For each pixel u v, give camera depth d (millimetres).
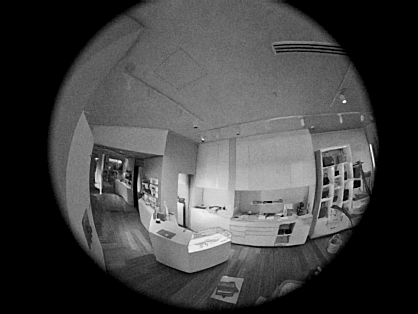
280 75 840
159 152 2439
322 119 1319
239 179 2622
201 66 913
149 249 1133
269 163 2312
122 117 1815
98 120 1645
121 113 1645
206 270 860
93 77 198
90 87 229
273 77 912
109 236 771
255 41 501
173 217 1927
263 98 1350
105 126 2027
